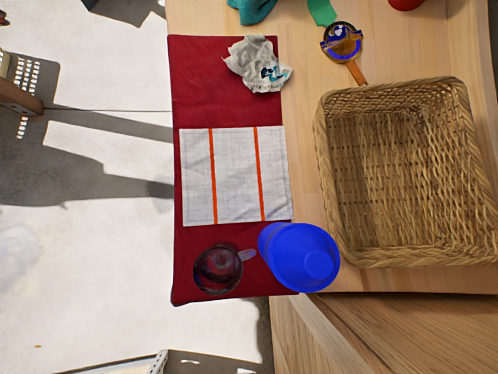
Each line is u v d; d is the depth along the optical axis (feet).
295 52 1.898
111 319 4.311
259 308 4.414
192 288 1.577
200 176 1.702
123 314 4.326
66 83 4.956
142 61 5.105
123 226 4.554
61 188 4.629
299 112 1.823
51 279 4.383
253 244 1.643
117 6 5.256
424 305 1.574
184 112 1.777
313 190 1.728
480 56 1.745
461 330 1.280
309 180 1.739
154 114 4.937
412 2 1.909
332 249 1.006
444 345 1.136
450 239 1.635
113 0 5.270
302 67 1.882
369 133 1.795
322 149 1.510
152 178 4.721
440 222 1.675
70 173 4.679
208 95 1.812
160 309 4.354
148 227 4.566
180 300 1.563
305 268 0.855
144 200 4.645
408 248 1.620
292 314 2.342
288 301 2.510
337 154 1.760
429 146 1.707
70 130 4.811
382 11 1.969
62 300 4.337
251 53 1.858
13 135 4.754
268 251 1.048
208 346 4.295
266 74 1.813
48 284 4.370
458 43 1.878
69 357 4.221
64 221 4.536
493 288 1.671
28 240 4.470
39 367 4.196
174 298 1.568
